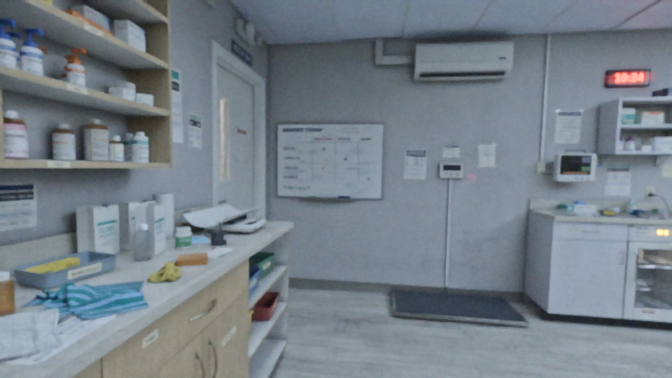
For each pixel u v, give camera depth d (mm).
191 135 2104
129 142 1497
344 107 3392
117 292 942
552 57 3097
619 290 2714
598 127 3081
